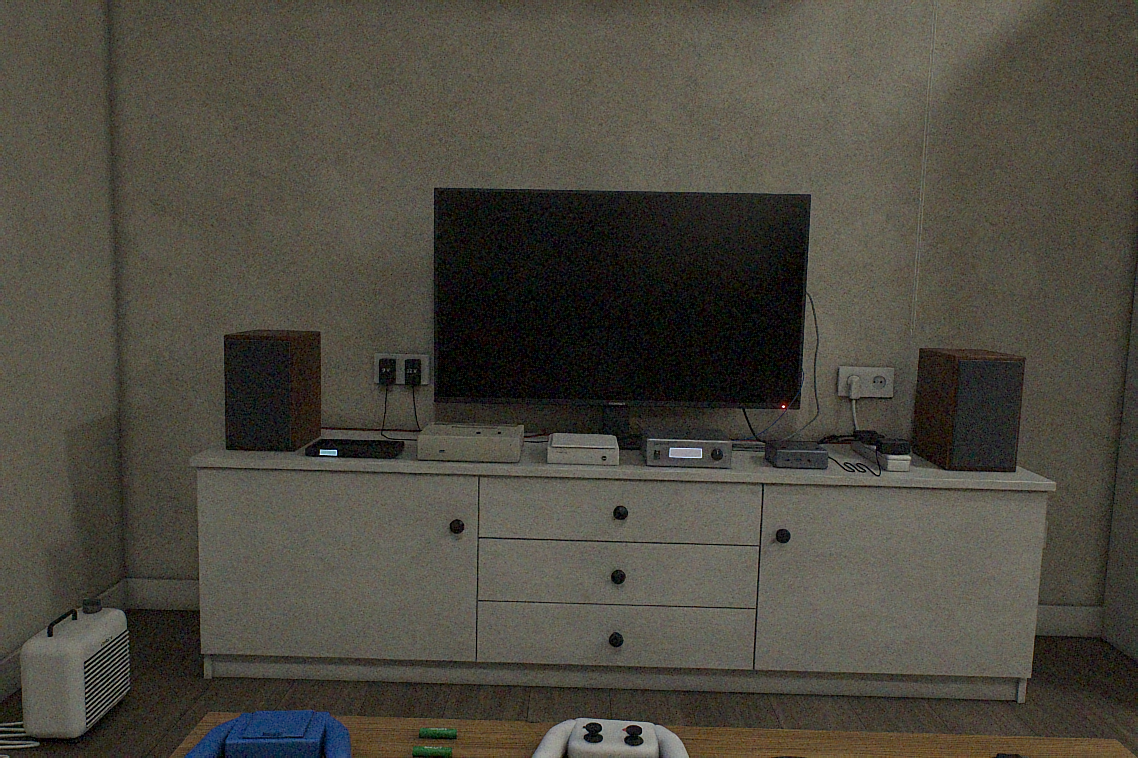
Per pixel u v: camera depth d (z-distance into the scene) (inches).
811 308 96.31
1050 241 95.28
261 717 38.59
